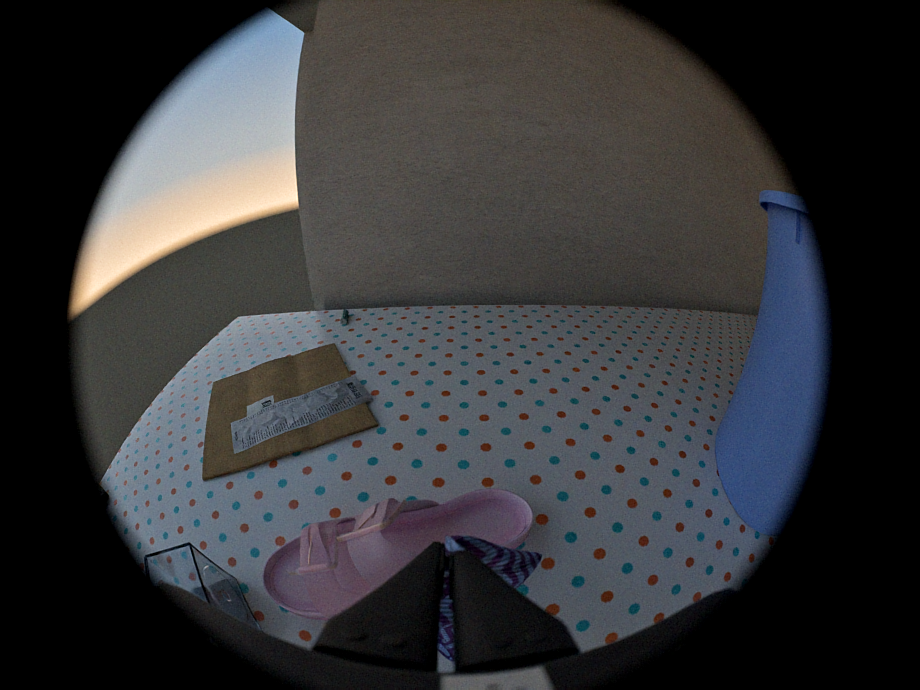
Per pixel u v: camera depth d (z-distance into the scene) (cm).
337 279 81.7
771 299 16.7
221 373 48.2
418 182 69.4
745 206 61.0
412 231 75.6
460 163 66.9
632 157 62.2
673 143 57.1
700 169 59.3
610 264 78.3
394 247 77.6
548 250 77.3
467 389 43.6
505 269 80.2
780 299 14.6
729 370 41.2
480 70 53.3
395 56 50.6
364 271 80.7
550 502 26.7
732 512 17.9
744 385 22.5
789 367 13.0
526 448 33.4
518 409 39.4
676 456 28.4
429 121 61.3
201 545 18.2
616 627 12.8
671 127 54.2
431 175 68.5
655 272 78.4
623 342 52.8
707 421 32.0
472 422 37.8
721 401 34.7
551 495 27.4
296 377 46.3
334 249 77.5
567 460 31.2
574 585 18.2
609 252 76.6
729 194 60.7
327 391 42.9
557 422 36.7
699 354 47.2
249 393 42.3
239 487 27.1
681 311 65.2
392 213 73.2
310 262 188.4
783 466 11.8
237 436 33.8
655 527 21.1
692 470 25.8
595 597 16.5
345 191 69.9
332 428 36.3
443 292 83.6
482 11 40.8
